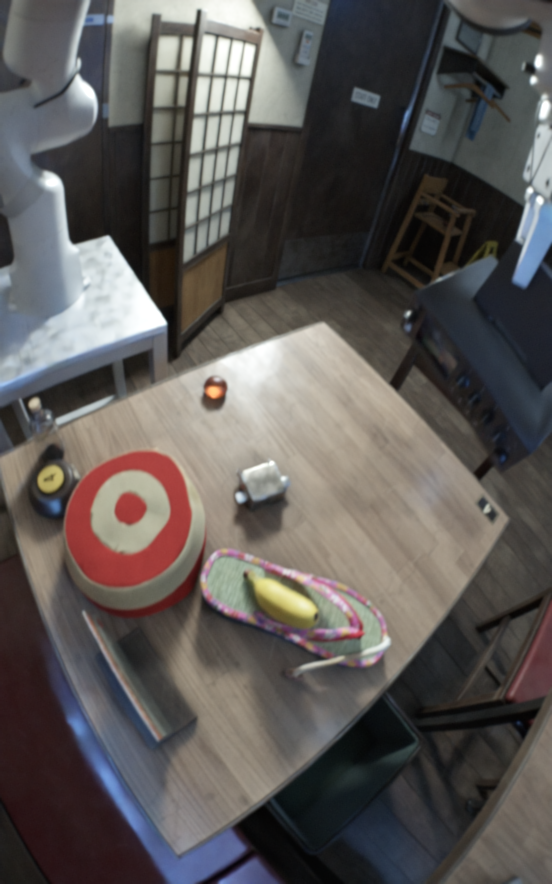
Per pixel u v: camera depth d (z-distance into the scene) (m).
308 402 0.642
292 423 0.606
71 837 0.349
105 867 0.330
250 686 0.366
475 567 0.503
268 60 1.109
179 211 1.168
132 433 0.536
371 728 0.852
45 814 0.360
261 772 0.308
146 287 1.551
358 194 2.098
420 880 0.587
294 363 0.696
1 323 0.578
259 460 0.551
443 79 1.614
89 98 0.419
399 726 0.737
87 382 1.487
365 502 0.541
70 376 0.584
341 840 0.682
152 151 1.132
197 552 0.409
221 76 0.940
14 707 0.459
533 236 0.233
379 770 0.691
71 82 0.351
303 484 0.541
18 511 0.424
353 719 0.357
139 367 1.593
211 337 1.798
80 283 0.650
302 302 2.145
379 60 1.392
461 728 0.664
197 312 1.668
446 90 1.699
